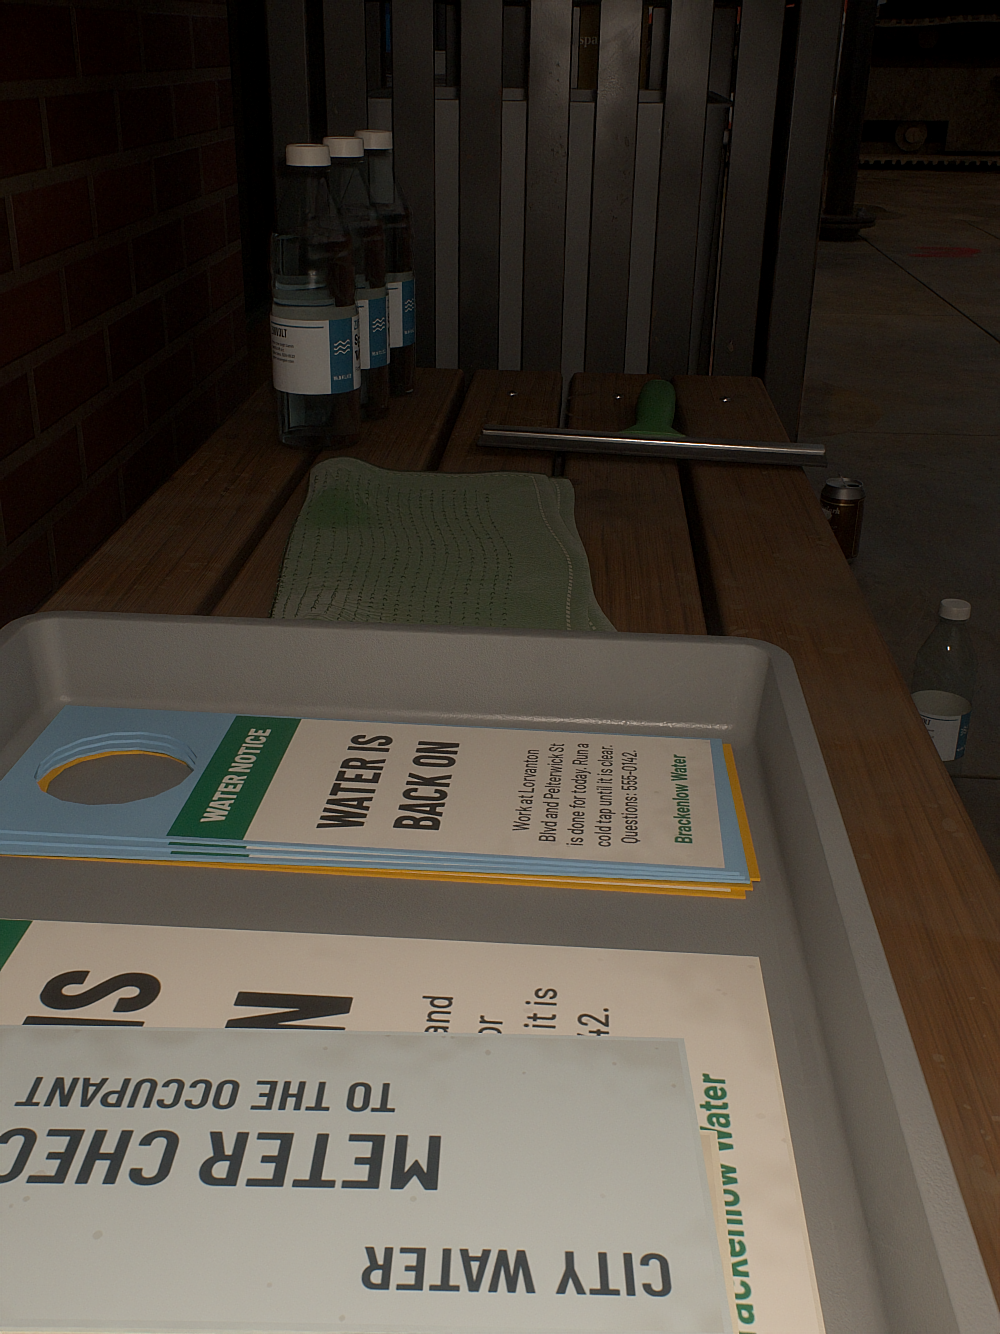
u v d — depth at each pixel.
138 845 0.508
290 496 0.935
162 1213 0.353
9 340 1.250
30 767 0.558
